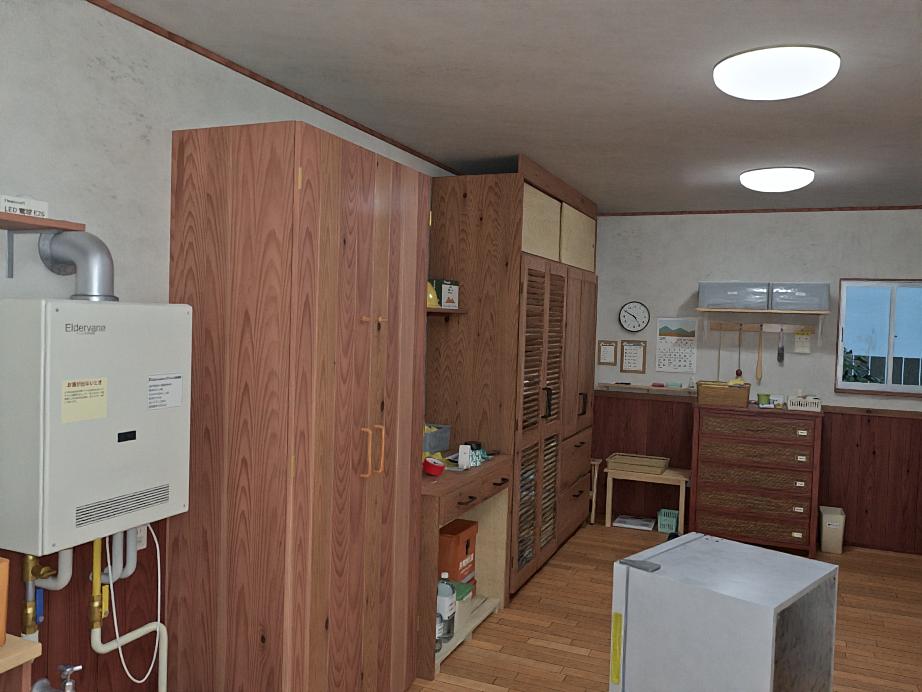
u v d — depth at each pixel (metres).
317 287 2.315
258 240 2.266
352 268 2.499
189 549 2.393
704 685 1.953
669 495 5.839
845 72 2.530
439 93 2.915
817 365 5.424
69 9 2.033
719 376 5.687
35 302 1.736
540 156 3.984
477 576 4.041
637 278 5.911
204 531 2.368
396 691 2.934
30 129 1.943
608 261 5.997
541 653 3.476
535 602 4.099
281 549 2.255
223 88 2.599
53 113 2.002
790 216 5.475
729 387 5.220
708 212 5.685
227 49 2.498
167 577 2.431
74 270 2.055
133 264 2.271
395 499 2.857
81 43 2.072
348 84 2.837
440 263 4.114
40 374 1.735
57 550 1.774
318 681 2.416
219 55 2.559
